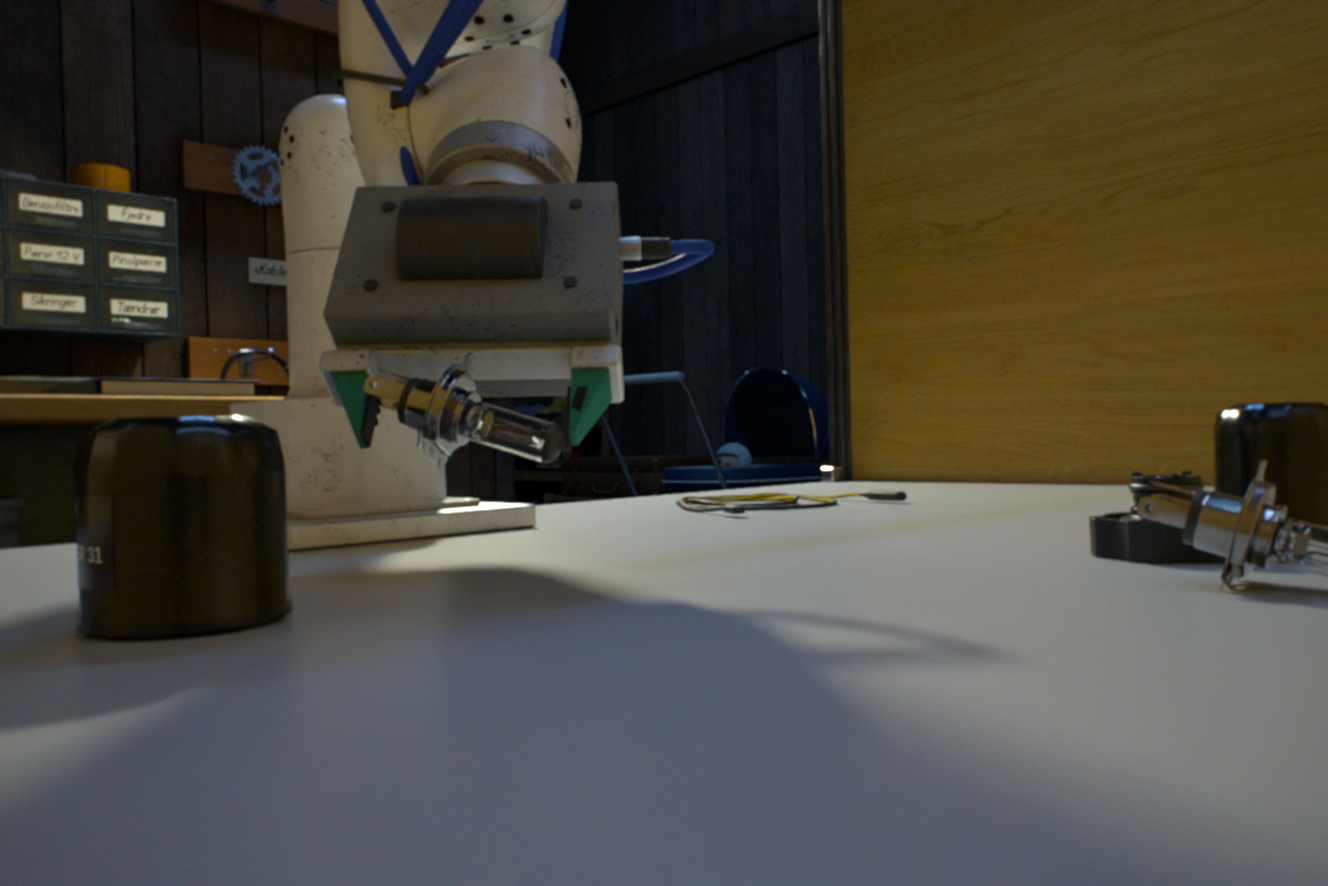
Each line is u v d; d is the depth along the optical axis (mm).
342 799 177
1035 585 398
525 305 452
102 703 249
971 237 1164
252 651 308
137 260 1806
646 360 5101
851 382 1282
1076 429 1086
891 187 1235
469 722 224
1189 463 1008
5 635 345
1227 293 981
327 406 656
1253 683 240
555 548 577
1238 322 975
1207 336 994
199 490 332
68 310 1727
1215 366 990
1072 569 440
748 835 157
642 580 439
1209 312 992
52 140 1863
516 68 540
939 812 164
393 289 459
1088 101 1068
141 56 1972
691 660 280
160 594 328
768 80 4525
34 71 1844
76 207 1738
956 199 1176
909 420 1226
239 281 2101
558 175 519
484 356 465
